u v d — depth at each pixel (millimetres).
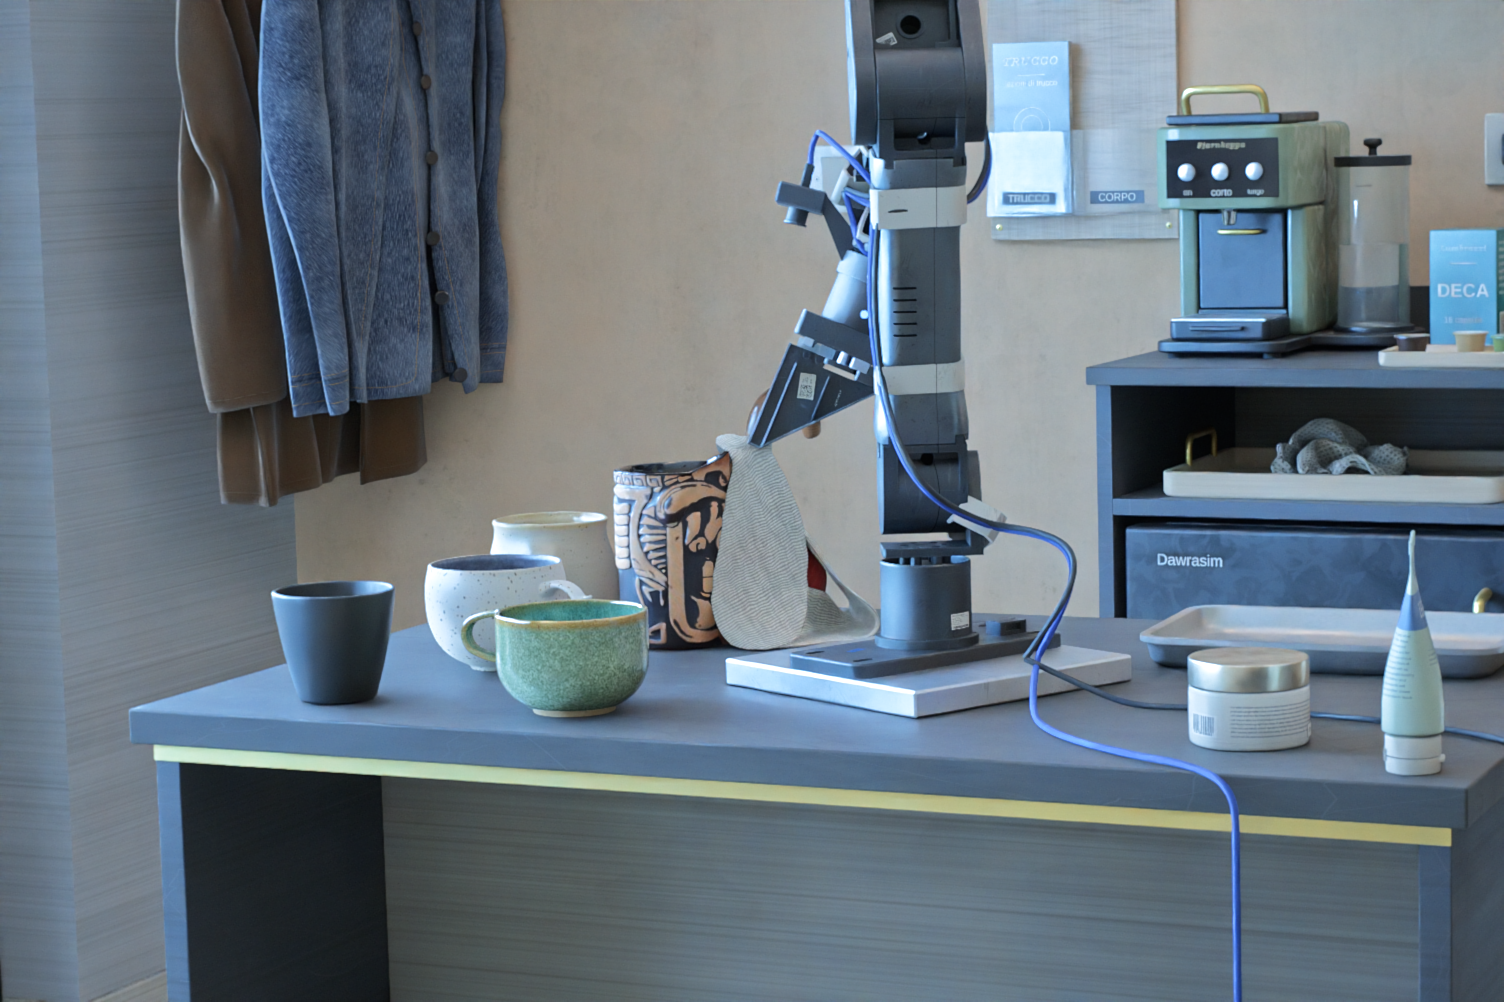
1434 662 1910
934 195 2192
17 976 4339
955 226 2205
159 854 4454
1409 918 2173
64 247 4237
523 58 4500
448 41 4381
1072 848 2266
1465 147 3984
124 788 4379
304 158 4067
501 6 4505
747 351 4409
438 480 4629
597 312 4496
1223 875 2223
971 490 2246
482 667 2366
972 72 2177
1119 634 2455
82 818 4298
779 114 4352
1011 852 2286
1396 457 3714
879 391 2221
